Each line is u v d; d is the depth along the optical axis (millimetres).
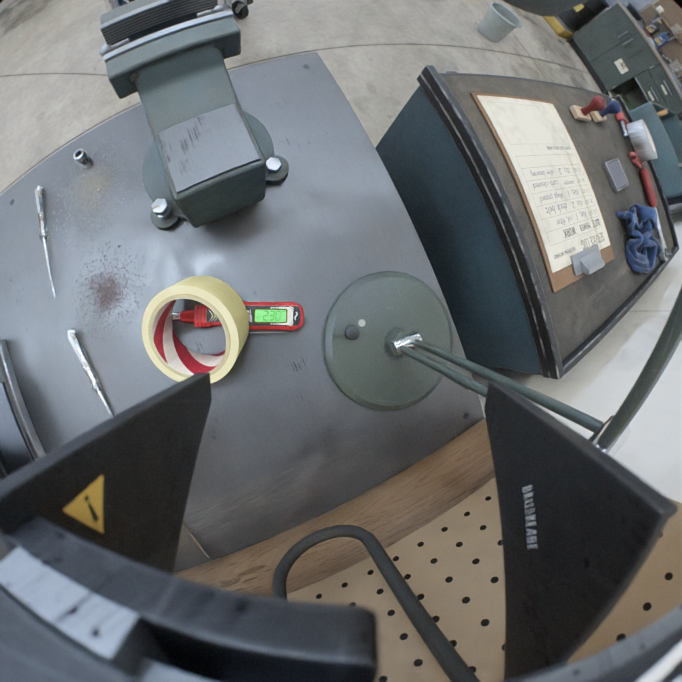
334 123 348
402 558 228
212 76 202
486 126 336
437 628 115
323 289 359
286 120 334
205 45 173
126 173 292
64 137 914
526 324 396
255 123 310
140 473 59
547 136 360
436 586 184
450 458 371
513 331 429
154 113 198
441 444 408
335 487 376
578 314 389
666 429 220
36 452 265
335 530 231
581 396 379
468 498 262
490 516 227
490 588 160
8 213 247
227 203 276
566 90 386
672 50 865
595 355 451
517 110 344
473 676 79
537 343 384
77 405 295
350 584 219
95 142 274
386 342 350
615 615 87
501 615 135
